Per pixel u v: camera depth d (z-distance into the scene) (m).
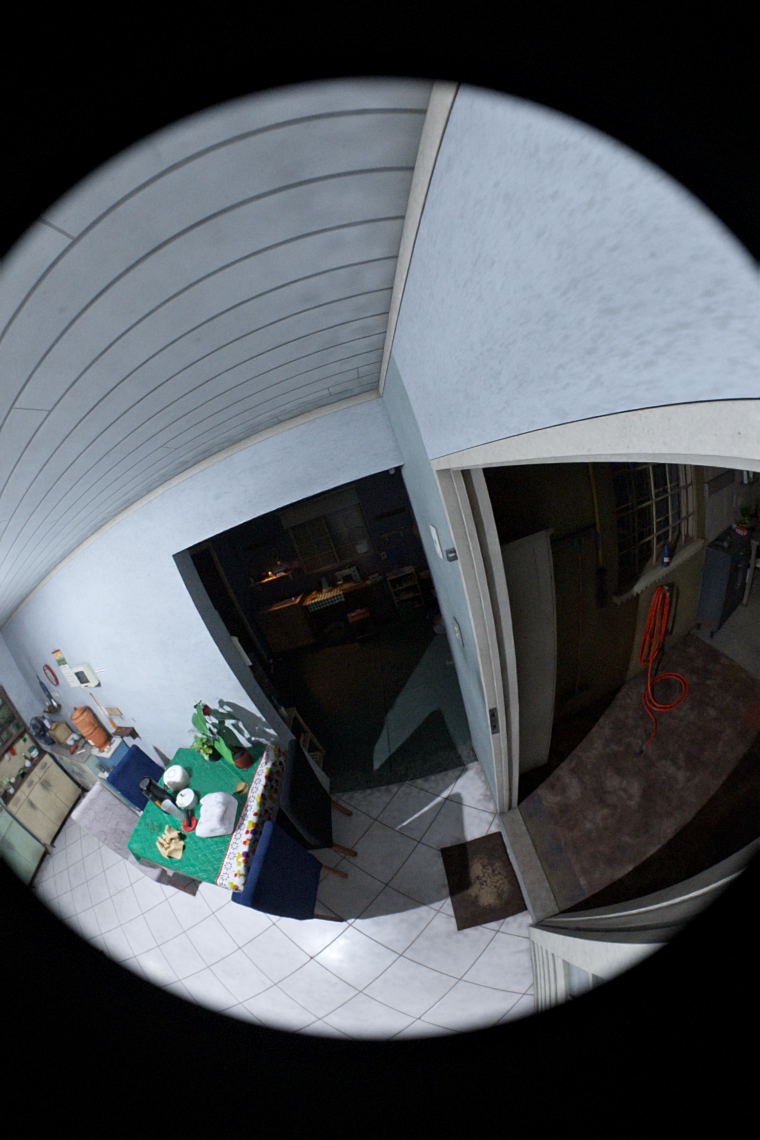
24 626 1.301
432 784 1.665
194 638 1.346
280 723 1.664
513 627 1.053
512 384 0.241
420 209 0.165
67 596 1.243
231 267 0.218
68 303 0.093
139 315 0.208
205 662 1.390
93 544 1.165
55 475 0.409
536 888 0.647
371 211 0.183
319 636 4.230
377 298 0.423
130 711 1.527
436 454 0.635
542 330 0.158
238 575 4.201
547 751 1.347
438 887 0.876
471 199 0.105
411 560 4.488
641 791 0.844
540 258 0.107
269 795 1.217
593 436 0.165
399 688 2.859
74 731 1.706
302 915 0.595
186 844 0.779
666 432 0.098
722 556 1.207
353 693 2.997
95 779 1.318
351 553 4.524
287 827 1.171
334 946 0.519
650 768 0.939
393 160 0.090
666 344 0.067
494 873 0.855
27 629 1.310
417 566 4.520
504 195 0.077
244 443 1.097
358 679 3.221
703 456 0.093
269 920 0.678
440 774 1.730
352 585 4.185
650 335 0.074
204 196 0.079
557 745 1.550
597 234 0.053
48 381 0.172
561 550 1.322
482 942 0.420
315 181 0.112
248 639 3.913
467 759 1.778
